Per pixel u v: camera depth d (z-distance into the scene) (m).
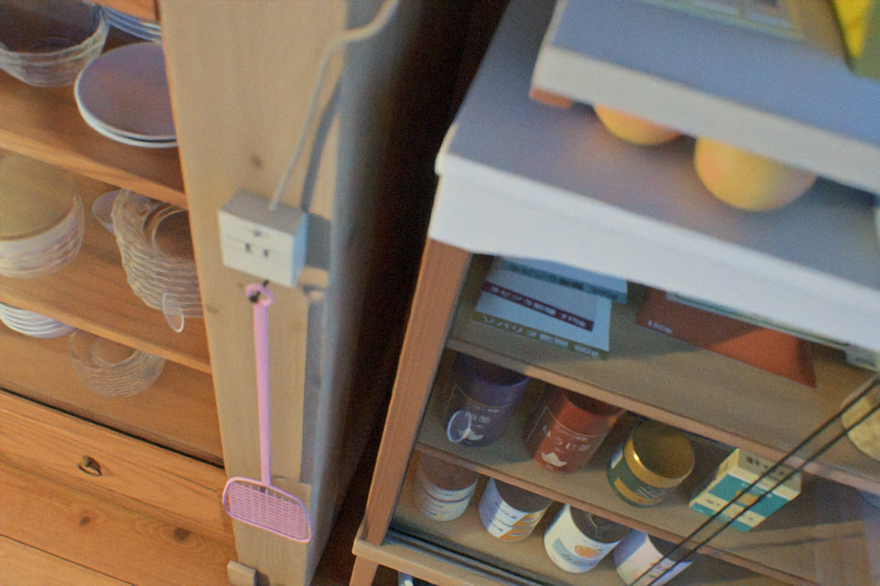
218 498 1.020
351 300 0.637
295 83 0.400
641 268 0.442
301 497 0.835
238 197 0.471
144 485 1.067
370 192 0.558
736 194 0.401
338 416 0.812
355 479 1.272
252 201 0.471
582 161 0.429
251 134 0.438
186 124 0.448
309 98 0.405
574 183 0.416
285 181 0.446
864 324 0.424
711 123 0.330
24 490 1.175
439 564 0.908
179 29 0.397
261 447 0.713
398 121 0.576
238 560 1.083
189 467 0.962
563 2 0.351
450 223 0.460
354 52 0.389
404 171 0.689
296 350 0.605
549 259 0.458
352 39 0.343
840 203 0.442
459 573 0.905
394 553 0.908
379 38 0.431
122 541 1.151
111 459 1.027
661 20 0.354
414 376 0.603
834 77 0.347
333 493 1.039
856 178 0.329
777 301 0.430
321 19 0.366
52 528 1.147
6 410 1.009
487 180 0.417
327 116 0.411
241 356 0.638
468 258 0.480
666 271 0.438
